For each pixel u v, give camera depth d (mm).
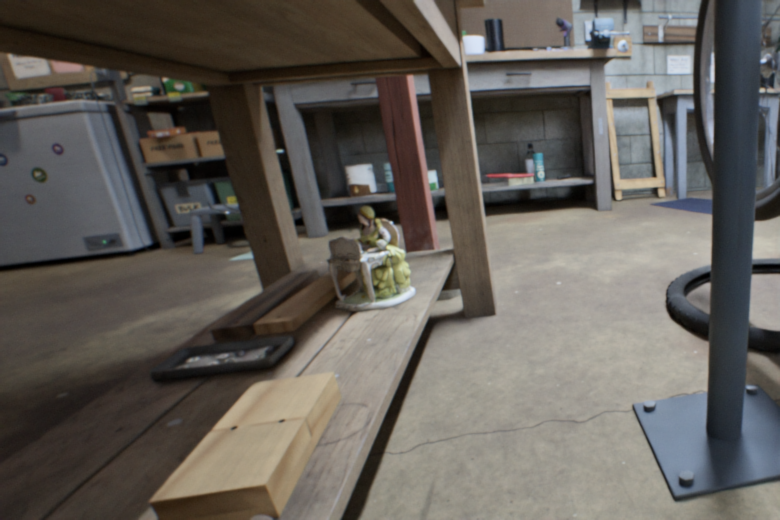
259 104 1052
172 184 2527
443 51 863
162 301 1600
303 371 627
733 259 616
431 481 670
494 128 3208
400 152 1330
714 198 607
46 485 399
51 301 1694
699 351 1030
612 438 752
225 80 942
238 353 658
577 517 597
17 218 2276
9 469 422
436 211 3318
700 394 849
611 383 918
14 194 2236
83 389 971
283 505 374
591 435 762
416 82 2463
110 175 2342
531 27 3012
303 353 670
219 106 993
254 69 955
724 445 708
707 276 1505
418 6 571
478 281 1256
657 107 3374
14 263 2344
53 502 378
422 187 1375
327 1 571
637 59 3234
